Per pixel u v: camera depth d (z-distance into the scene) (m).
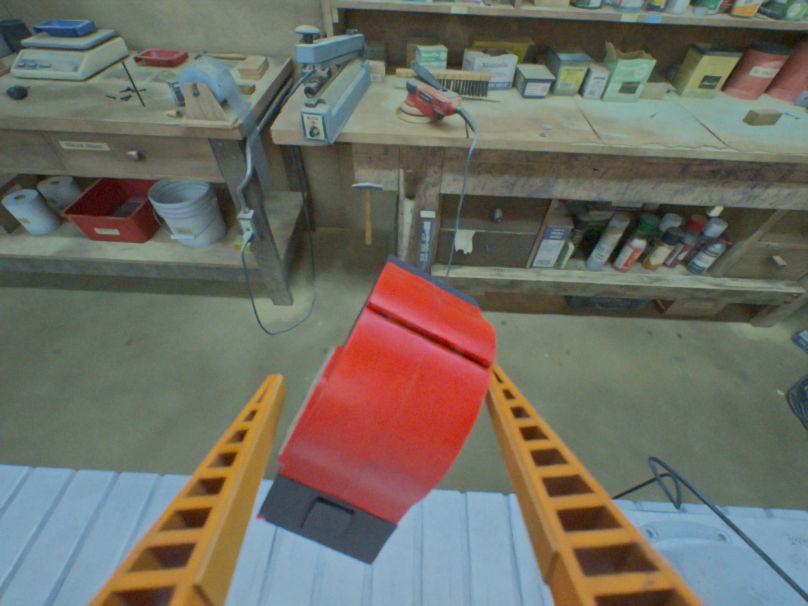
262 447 0.106
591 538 0.073
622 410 1.427
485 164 1.142
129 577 0.072
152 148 1.134
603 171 1.148
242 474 0.093
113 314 1.653
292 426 0.119
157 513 0.403
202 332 1.604
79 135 1.109
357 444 0.109
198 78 0.974
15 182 1.607
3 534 0.386
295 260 1.926
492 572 0.378
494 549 0.392
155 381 1.442
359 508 0.126
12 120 1.050
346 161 1.801
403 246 1.410
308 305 1.726
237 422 0.109
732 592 0.297
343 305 1.733
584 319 1.725
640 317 1.745
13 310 1.649
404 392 0.107
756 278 1.551
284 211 1.766
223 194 1.843
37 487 0.416
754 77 1.273
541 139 1.056
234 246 1.551
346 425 0.107
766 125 1.173
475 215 1.338
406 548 0.390
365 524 0.128
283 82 1.472
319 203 1.996
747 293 1.517
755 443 1.357
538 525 0.079
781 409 1.452
